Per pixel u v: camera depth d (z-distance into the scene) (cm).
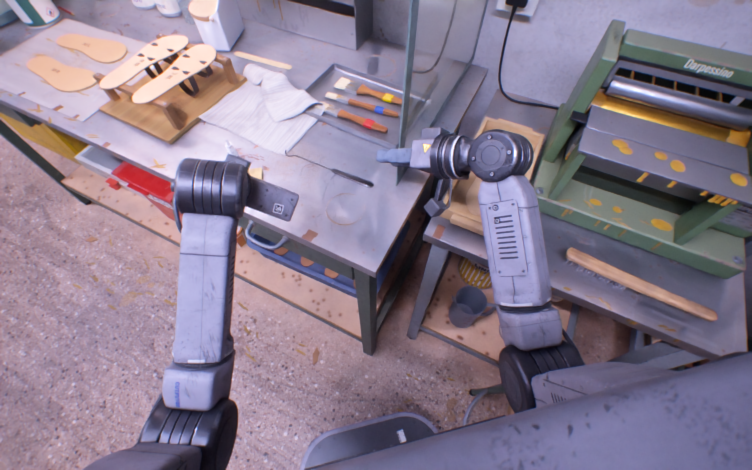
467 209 76.9
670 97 63.1
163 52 87.7
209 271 40.1
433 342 145.8
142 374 140.3
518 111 94.7
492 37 91.9
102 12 115.2
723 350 61.0
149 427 39.2
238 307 154.8
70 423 131.3
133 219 156.3
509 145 44.3
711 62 55.8
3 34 108.6
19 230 177.6
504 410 132.1
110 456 31.9
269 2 102.6
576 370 34.7
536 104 95.3
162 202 134.4
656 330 63.2
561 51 86.9
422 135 55.2
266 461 124.3
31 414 133.1
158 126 83.7
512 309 46.8
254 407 133.5
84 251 170.7
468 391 135.6
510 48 91.9
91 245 172.5
